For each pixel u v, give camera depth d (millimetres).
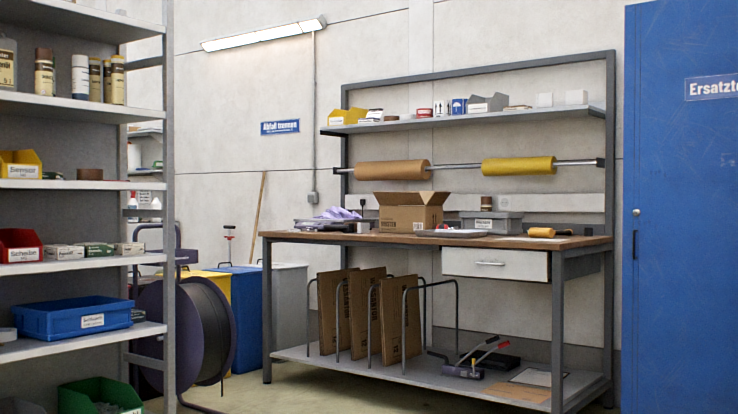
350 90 4459
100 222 3145
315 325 4709
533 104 3718
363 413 3366
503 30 3819
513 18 3782
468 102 3658
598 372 3481
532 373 3441
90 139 3099
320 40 4642
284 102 4856
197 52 5429
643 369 2909
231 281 4120
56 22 2776
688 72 2783
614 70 3404
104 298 3030
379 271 3957
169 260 2993
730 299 2703
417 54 4164
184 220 5560
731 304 2701
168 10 2972
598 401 3527
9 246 2733
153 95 5787
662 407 2864
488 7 3873
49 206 2946
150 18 5797
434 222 3632
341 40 4530
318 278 3847
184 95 5536
